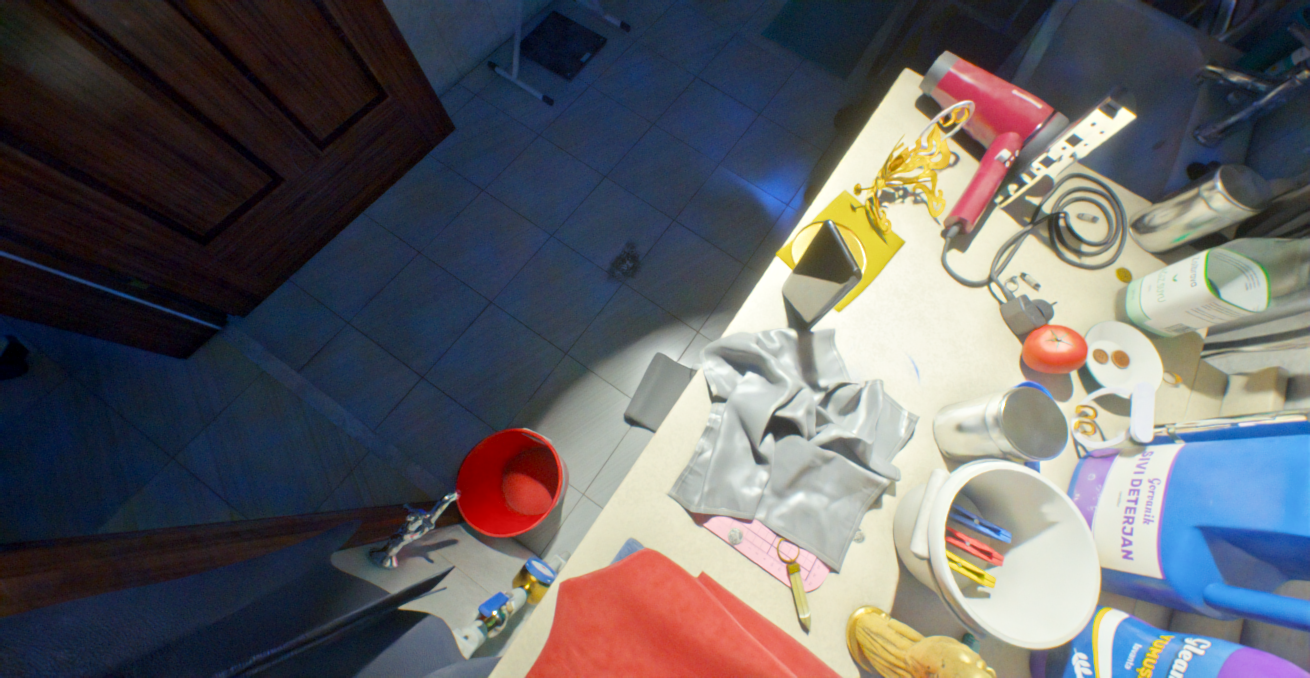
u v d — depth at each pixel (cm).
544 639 42.5
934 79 62.6
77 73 84.2
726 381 51.2
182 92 97.7
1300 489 32.7
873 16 201.9
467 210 156.1
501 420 135.3
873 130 65.3
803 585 45.6
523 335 144.0
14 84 79.0
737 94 182.5
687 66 184.9
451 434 132.8
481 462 115.0
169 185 104.7
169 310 121.7
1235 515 35.3
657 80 181.3
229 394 131.1
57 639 26.5
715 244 160.2
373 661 45.4
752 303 55.2
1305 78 65.8
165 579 43.9
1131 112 47.3
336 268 145.6
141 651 29.2
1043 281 59.7
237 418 129.3
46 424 124.7
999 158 57.8
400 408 133.9
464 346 141.3
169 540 47.6
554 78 177.2
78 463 122.4
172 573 44.9
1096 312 58.9
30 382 127.6
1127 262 61.8
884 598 46.1
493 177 161.0
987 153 60.0
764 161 173.3
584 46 180.4
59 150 87.7
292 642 32.4
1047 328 52.6
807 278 48.2
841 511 48.0
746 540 46.5
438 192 157.3
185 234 113.1
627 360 144.3
